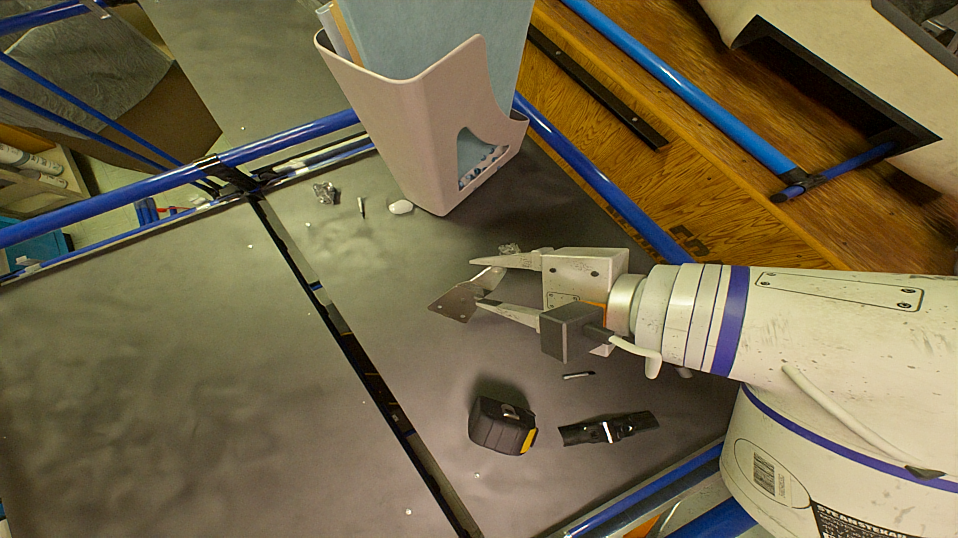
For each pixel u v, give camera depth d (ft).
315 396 1.313
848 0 1.408
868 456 0.424
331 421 1.284
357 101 0.782
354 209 1.579
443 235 1.535
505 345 1.376
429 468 3.741
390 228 1.547
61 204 4.465
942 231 1.853
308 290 1.527
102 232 4.677
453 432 1.271
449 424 1.280
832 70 1.873
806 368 0.435
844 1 1.418
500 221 1.558
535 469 1.231
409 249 1.513
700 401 1.306
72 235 4.662
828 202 1.912
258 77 1.843
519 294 1.445
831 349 0.413
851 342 0.401
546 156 1.675
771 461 0.545
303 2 1.971
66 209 1.297
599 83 2.384
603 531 1.214
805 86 2.189
